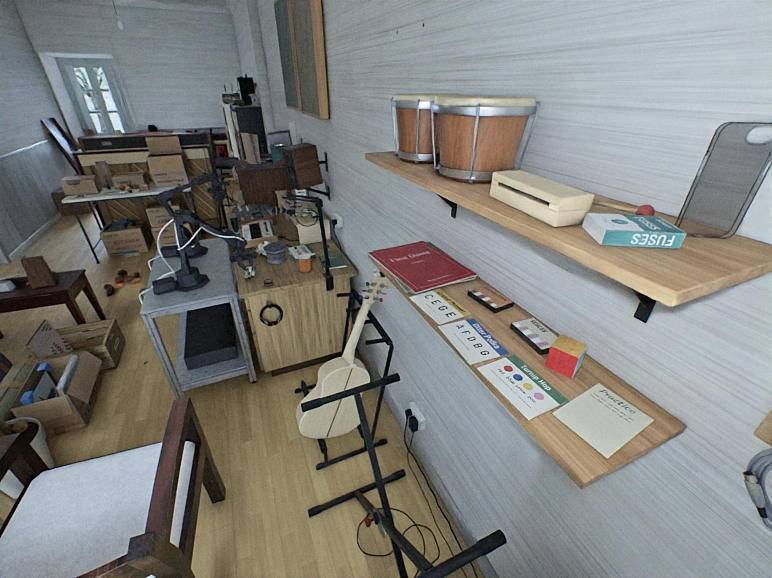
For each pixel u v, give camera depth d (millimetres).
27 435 1749
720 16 484
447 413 1517
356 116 1801
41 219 4834
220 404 2247
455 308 948
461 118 703
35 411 1924
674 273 404
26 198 4589
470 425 1353
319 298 2304
